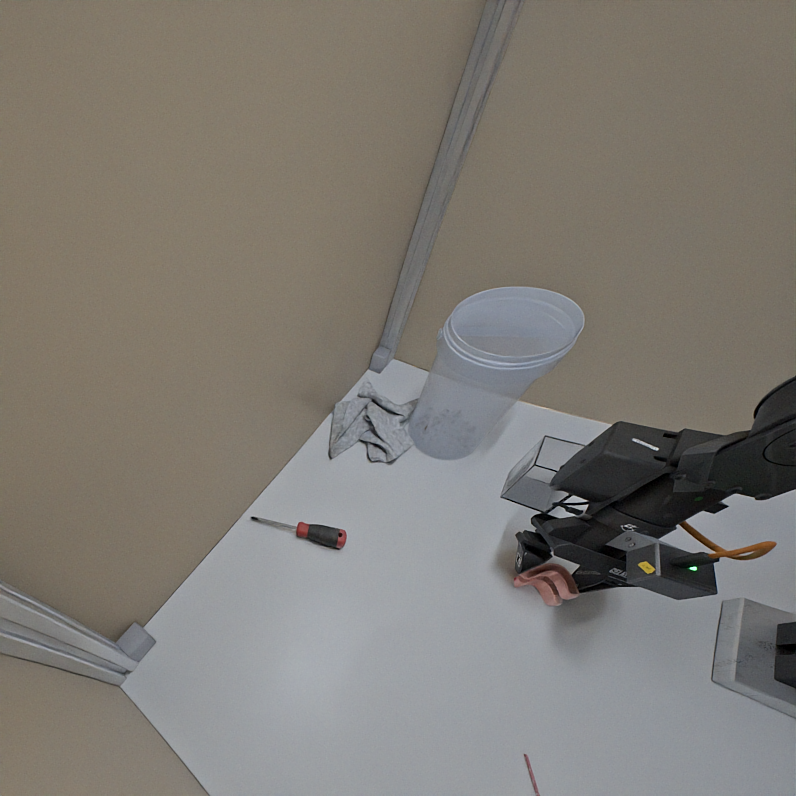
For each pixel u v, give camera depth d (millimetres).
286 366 474
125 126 213
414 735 419
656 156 511
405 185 528
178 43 222
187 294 285
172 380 313
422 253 642
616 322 594
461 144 555
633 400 638
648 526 394
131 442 307
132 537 374
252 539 570
